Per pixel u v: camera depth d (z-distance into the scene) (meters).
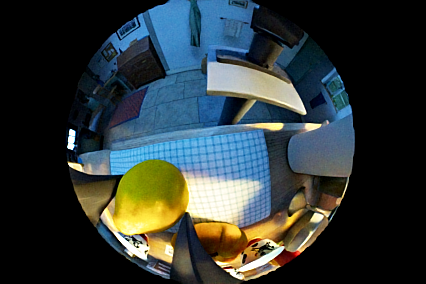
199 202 0.075
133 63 0.593
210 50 0.113
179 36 0.517
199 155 0.085
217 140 0.088
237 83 0.087
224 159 0.085
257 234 0.061
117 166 0.076
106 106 1.146
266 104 1.172
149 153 0.083
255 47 0.063
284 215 0.067
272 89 0.090
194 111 1.093
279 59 0.531
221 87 0.084
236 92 0.085
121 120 1.059
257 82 0.090
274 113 1.140
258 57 0.077
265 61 0.077
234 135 0.090
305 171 0.054
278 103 0.089
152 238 0.052
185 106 1.109
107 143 0.948
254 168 0.083
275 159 0.088
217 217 0.071
